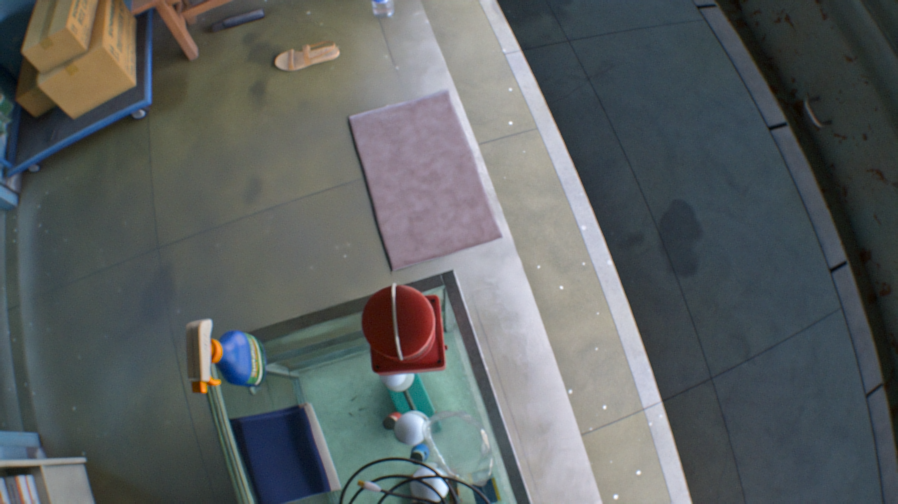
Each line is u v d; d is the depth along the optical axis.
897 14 0.417
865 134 0.549
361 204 1.860
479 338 1.742
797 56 0.634
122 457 1.596
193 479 1.590
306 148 1.918
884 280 0.576
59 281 1.769
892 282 0.559
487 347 1.734
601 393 1.694
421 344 0.638
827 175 0.651
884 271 0.573
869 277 0.609
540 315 1.763
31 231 1.826
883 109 0.499
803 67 0.631
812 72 0.615
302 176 1.888
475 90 1.986
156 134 1.941
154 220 1.841
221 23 2.039
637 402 1.685
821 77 0.600
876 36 0.469
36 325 1.716
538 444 1.650
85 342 1.707
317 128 1.940
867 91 0.518
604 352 1.731
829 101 0.601
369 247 1.819
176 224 1.837
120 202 1.861
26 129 1.778
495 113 1.960
